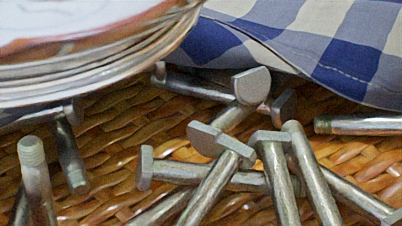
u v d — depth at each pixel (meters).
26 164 0.362
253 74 0.434
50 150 0.452
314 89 0.477
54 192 0.433
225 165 0.406
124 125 0.467
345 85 0.438
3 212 0.427
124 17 0.265
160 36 0.308
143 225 0.406
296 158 0.419
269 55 0.437
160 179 0.410
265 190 0.417
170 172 0.410
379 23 0.445
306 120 0.460
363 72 0.439
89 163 0.446
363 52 0.441
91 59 0.297
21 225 0.406
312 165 0.414
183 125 0.461
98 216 0.423
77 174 0.428
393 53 0.438
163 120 0.464
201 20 0.437
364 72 0.439
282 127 0.432
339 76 0.439
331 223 0.395
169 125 0.462
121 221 0.422
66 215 0.423
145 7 0.266
